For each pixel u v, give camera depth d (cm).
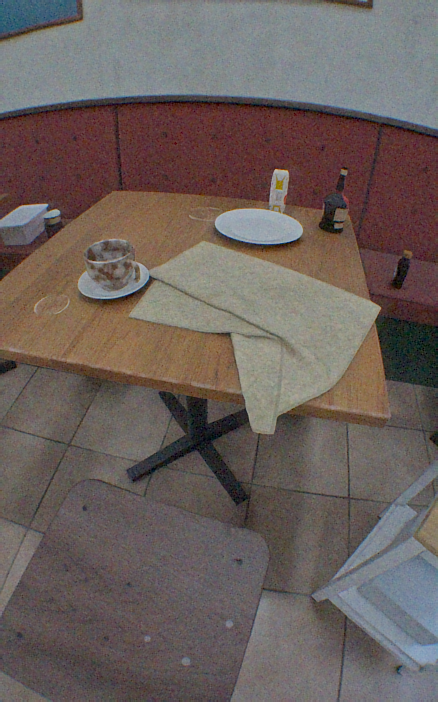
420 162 109.9
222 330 49.4
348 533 99.9
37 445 117.9
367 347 49.5
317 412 42.5
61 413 128.6
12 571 85.6
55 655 40.8
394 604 64.5
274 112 110.1
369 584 68.8
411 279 122.8
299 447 122.4
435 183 113.4
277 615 82.7
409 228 127.9
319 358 46.6
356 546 96.6
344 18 84.0
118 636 44.3
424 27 78.4
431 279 124.3
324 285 60.4
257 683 69.3
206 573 52.6
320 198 128.6
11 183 143.8
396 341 131.0
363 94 103.0
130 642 43.8
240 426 128.2
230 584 51.4
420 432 127.3
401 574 68.6
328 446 122.8
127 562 53.2
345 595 74.1
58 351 46.7
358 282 62.4
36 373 142.8
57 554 52.8
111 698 37.2
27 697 60.6
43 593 47.7
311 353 45.7
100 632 44.4
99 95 118.4
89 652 41.9
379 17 80.5
